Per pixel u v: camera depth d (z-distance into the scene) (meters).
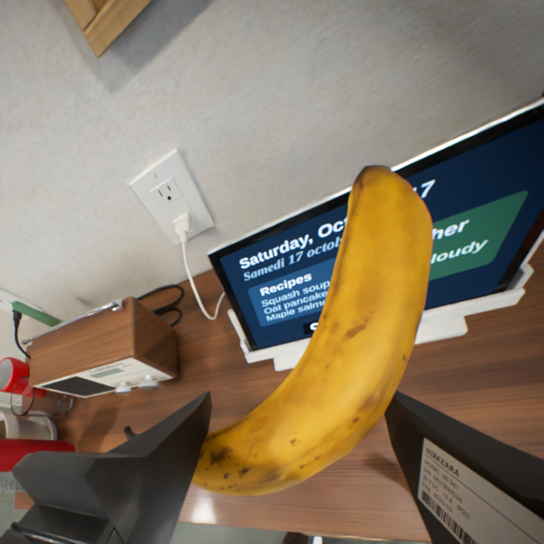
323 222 0.218
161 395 0.484
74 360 0.415
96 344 0.395
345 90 0.251
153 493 0.089
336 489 0.328
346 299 0.088
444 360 0.297
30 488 0.076
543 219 0.203
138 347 0.368
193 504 0.418
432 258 0.237
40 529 0.073
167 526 0.099
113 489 0.071
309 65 0.234
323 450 0.092
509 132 0.163
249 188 0.339
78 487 0.065
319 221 0.218
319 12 0.206
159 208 0.354
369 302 0.083
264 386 0.393
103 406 0.554
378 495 0.306
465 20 0.213
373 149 0.302
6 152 0.287
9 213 0.356
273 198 0.354
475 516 0.061
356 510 0.314
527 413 0.260
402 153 0.308
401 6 0.205
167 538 0.100
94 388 0.504
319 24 0.212
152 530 0.090
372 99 0.259
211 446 0.117
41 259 0.438
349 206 0.094
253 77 0.239
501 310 0.281
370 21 0.211
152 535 0.091
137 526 0.083
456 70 0.242
